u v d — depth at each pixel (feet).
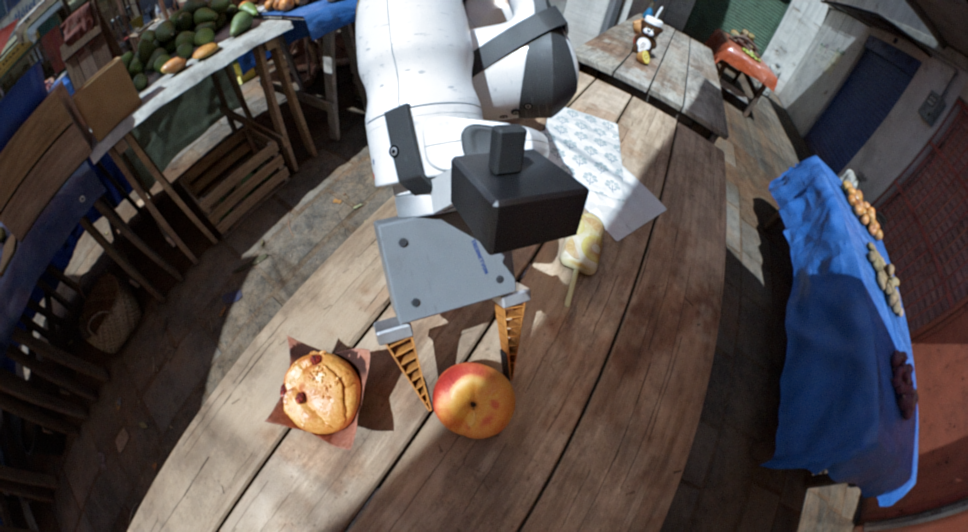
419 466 0.932
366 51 0.565
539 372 1.138
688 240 1.580
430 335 1.165
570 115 2.043
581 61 2.578
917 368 2.344
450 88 0.598
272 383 0.994
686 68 3.107
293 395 0.797
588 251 1.345
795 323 3.304
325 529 0.774
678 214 1.677
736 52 7.525
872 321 1.926
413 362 0.867
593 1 5.328
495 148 0.349
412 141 0.587
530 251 1.404
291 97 3.847
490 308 1.246
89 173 1.544
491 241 0.361
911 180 3.406
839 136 7.516
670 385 1.153
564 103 0.857
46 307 2.007
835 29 6.832
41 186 1.015
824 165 3.832
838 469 1.549
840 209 3.019
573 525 0.867
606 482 0.950
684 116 2.673
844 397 1.887
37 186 0.962
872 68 4.664
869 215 2.883
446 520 0.850
